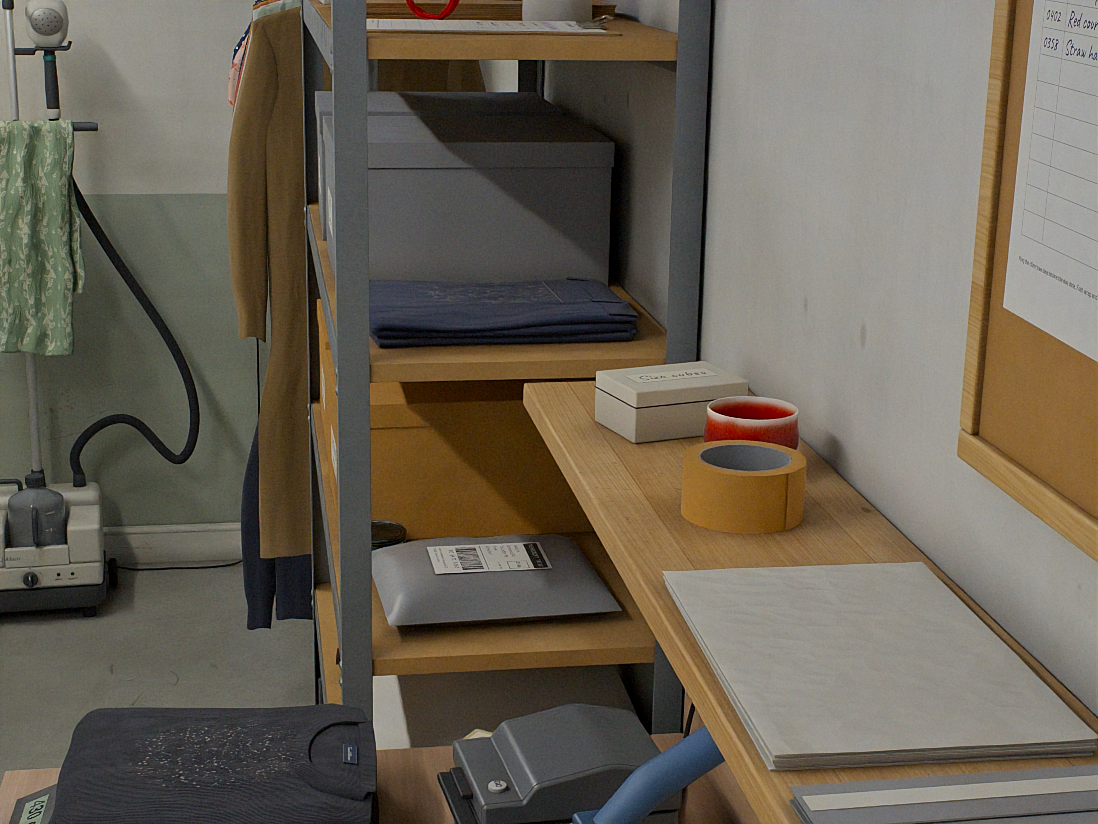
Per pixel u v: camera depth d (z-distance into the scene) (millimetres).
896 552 1359
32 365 4758
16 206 4487
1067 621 1129
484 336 2086
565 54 1930
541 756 1738
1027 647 1190
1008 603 1218
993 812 940
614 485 1509
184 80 4821
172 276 4959
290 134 3273
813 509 1456
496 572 2235
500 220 2381
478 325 2073
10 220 4496
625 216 2446
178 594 4919
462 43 1909
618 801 1598
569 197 2387
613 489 1498
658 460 1582
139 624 4706
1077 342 1079
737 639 1161
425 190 2353
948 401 1315
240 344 5042
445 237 2375
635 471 1549
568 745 1750
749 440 1514
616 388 1651
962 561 1297
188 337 5013
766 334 1782
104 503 5103
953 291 1300
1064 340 1097
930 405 1350
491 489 2493
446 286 2240
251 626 4207
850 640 1162
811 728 1032
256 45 3221
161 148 4860
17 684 4327
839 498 1485
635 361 2038
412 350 2055
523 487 2501
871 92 1461
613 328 2109
